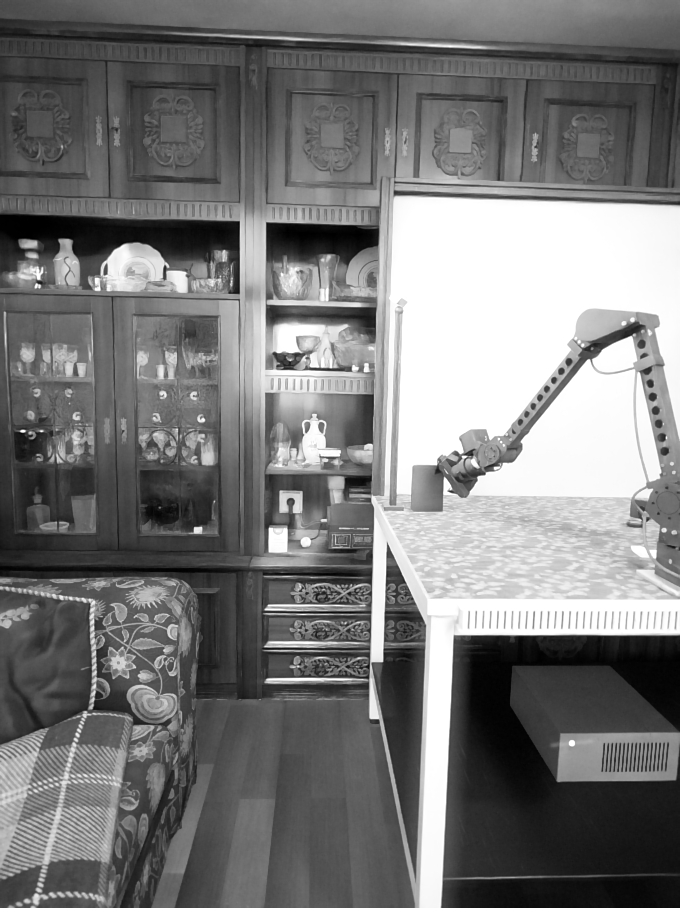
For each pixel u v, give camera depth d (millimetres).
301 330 2398
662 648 2173
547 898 1332
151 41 1918
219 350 2042
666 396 1105
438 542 1356
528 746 1527
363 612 2115
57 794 974
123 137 1950
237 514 2121
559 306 1914
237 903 1302
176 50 1924
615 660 2178
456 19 1998
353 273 2348
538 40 2107
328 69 1948
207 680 2125
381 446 1906
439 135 1986
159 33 1896
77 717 1128
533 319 1915
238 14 1996
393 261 1872
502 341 1919
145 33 1895
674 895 1347
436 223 1864
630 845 1199
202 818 1555
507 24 2019
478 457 1478
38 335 2360
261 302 2033
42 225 2309
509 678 1886
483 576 1114
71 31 1889
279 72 1945
